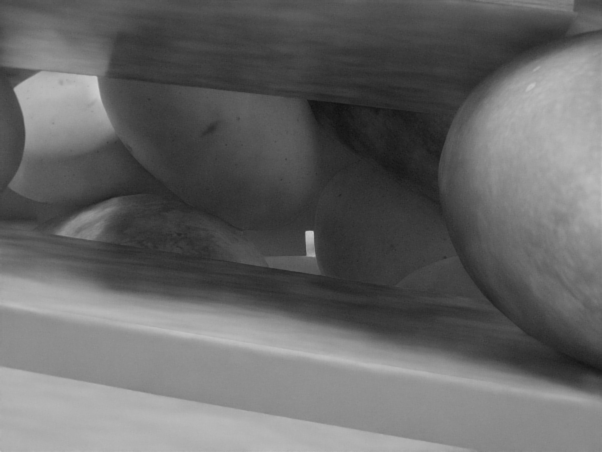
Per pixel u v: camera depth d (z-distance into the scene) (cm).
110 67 35.0
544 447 16.3
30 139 42.4
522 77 20.0
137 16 25.3
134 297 21.2
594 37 19.9
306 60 28.9
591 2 22.8
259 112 39.3
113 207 42.0
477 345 21.1
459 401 16.5
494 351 20.5
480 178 19.5
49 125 42.4
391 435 16.7
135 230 39.3
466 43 23.8
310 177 41.3
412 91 32.2
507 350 21.0
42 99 42.9
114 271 25.8
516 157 18.4
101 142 42.6
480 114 20.7
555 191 17.2
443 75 28.6
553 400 16.3
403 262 41.3
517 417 16.4
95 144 42.6
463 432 16.5
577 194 16.7
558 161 17.3
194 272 28.6
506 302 20.0
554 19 20.3
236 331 18.4
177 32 26.9
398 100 34.6
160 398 17.1
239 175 39.5
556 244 17.1
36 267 24.2
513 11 20.2
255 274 30.7
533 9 20.0
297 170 40.6
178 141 38.5
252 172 39.6
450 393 16.6
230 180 39.6
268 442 15.2
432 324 23.9
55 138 42.3
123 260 29.2
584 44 19.6
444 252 41.4
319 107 41.8
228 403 17.1
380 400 16.7
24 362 17.7
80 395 16.5
